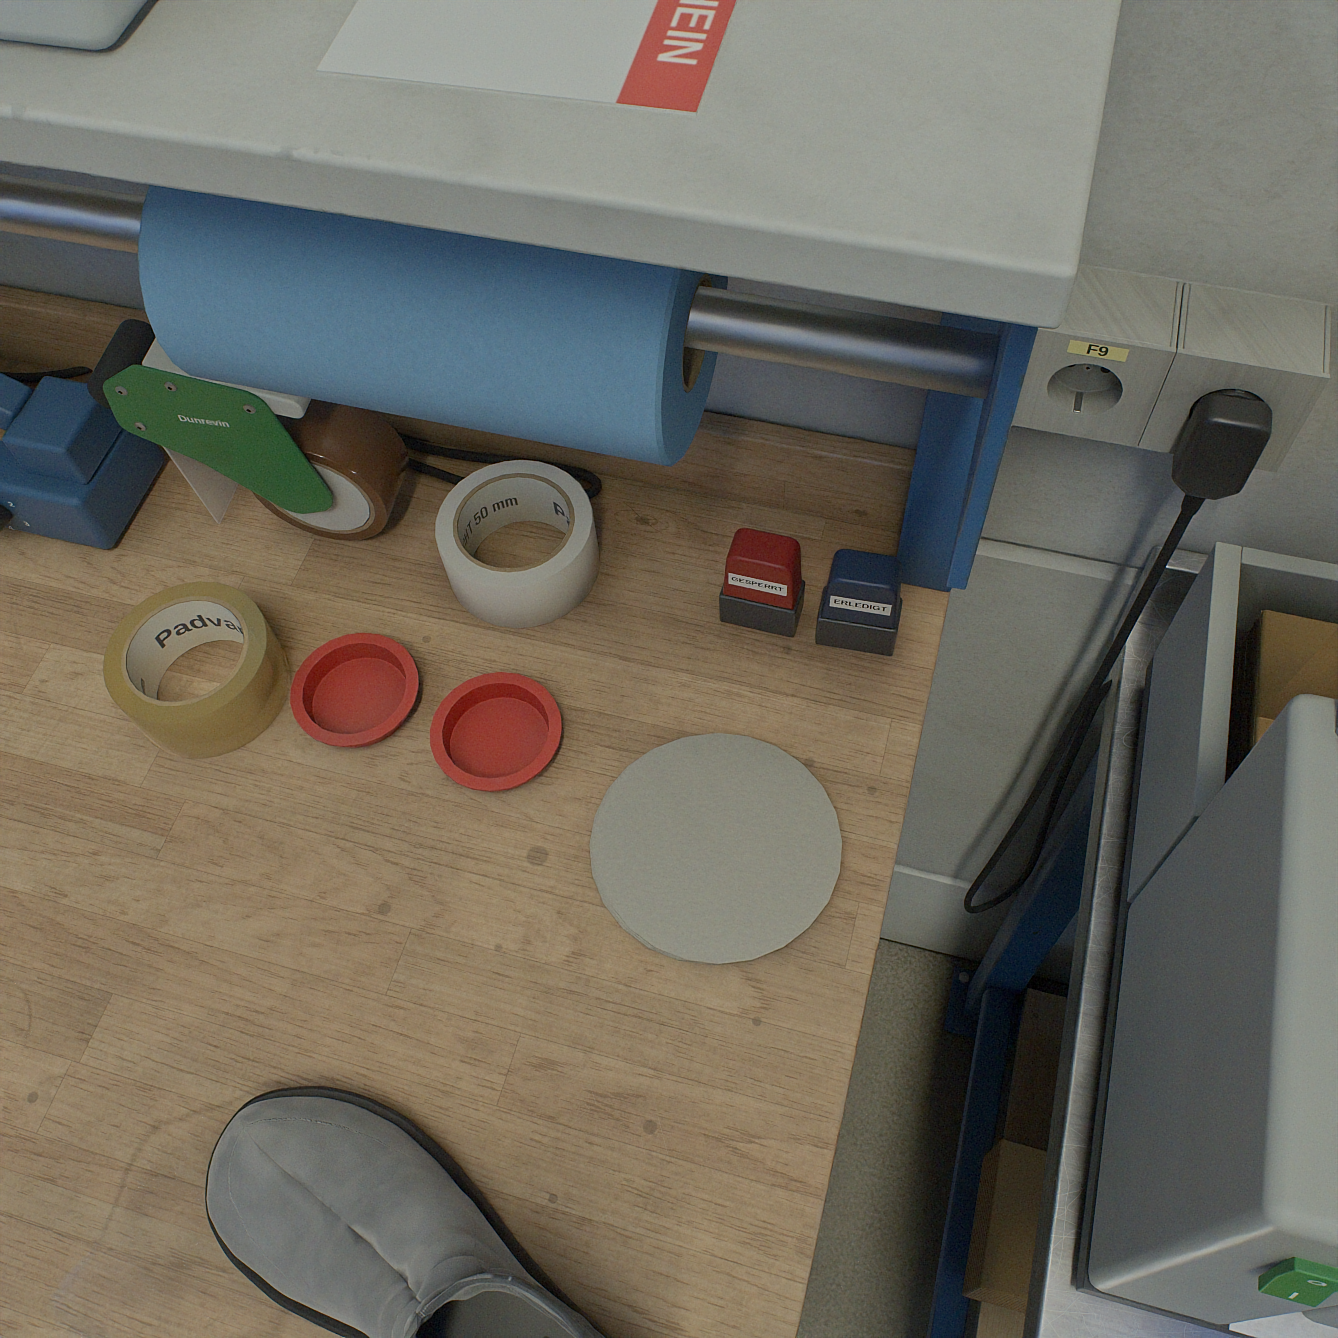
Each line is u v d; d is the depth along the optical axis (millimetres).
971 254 325
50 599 899
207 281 504
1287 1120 452
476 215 359
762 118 355
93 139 375
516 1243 649
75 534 900
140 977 757
